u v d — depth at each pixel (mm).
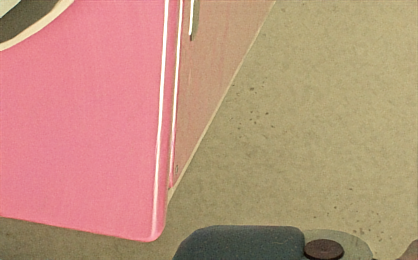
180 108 531
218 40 607
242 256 132
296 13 1121
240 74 1162
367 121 1155
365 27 1112
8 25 449
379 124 1153
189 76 541
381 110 1146
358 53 1125
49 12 443
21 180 529
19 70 504
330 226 1217
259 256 132
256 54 1149
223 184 1223
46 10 442
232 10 639
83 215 530
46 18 446
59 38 493
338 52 1129
